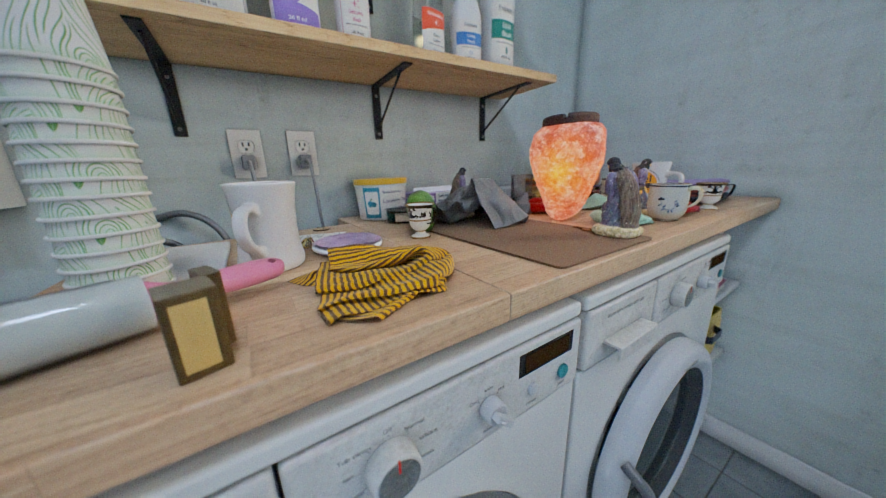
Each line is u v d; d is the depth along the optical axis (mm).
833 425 845
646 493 458
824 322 827
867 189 734
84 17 247
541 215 742
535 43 1126
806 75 782
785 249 866
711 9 911
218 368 195
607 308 425
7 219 542
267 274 316
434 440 287
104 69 255
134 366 205
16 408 171
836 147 762
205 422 171
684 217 633
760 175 883
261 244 374
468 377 296
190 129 651
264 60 621
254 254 365
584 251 410
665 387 514
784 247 867
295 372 194
